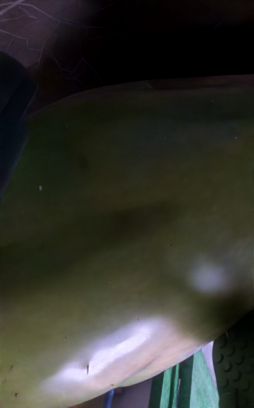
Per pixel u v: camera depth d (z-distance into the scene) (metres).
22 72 0.082
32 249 0.089
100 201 0.089
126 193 0.089
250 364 0.116
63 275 0.088
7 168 0.060
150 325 0.096
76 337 0.092
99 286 0.089
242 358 0.120
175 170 0.090
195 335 0.104
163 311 0.095
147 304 0.093
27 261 0.089
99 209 0.089
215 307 0.100
